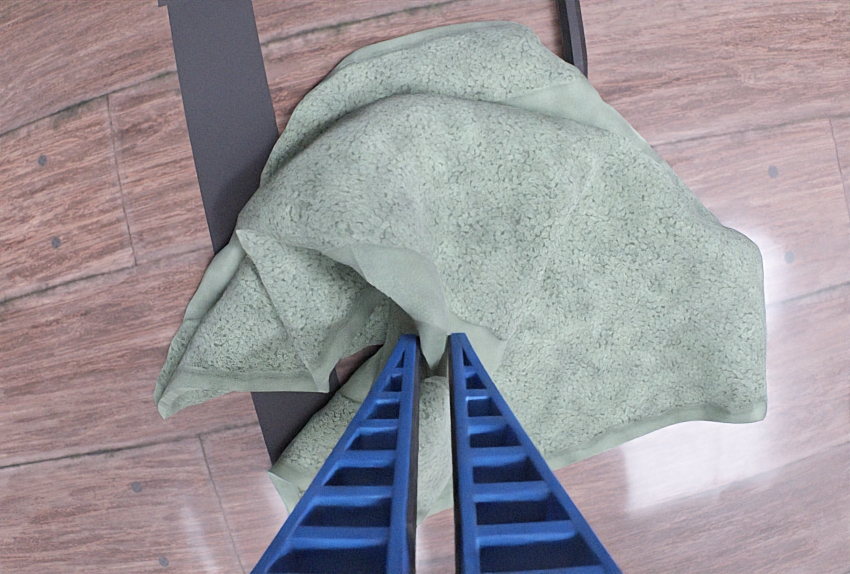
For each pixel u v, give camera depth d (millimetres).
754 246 213
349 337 209
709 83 232
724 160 235
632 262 218
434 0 230
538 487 114
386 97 201
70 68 230
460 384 151
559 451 239
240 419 241
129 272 237
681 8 230
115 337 239
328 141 184
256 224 182
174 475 243
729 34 231
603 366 232
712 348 216
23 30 228
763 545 247
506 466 125
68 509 244
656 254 213
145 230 235
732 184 236
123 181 234
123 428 241
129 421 241
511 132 195
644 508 245
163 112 232
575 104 213
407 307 162
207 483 243
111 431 241
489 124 196
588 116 214
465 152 196
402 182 183
